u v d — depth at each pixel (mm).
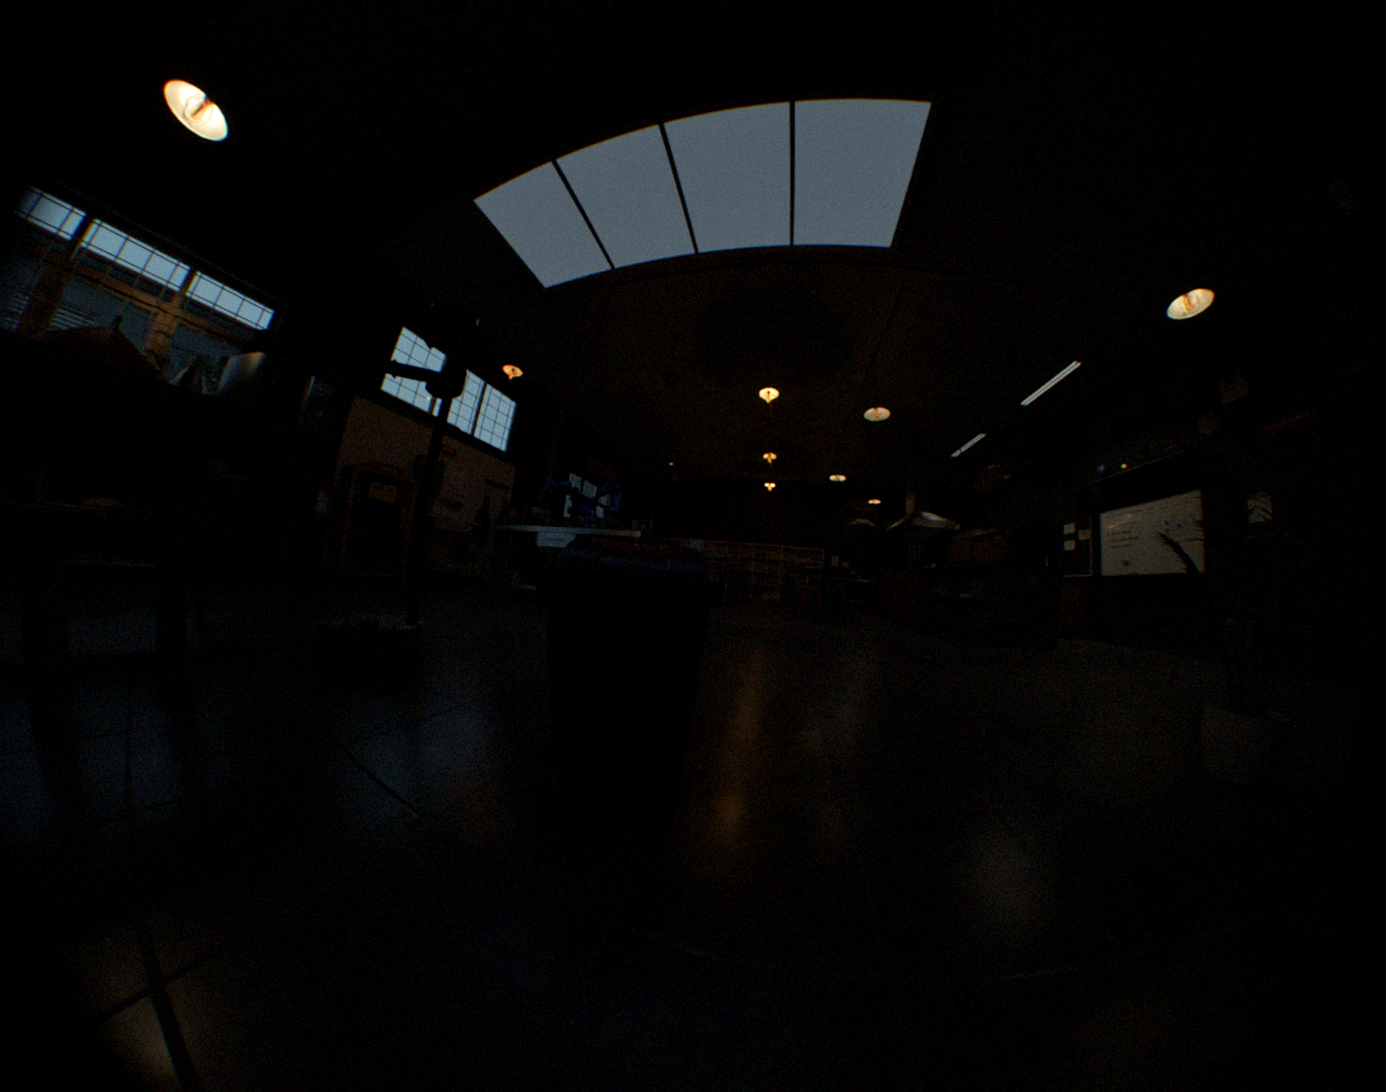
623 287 2967
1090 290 1613
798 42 638
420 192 1299
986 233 1610
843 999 183
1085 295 1685
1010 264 1779
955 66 548
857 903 304
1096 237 1181
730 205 1940
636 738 447
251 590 1273
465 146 1080
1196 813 243
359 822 295
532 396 5050
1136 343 1814
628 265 2637
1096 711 833
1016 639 2533
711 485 9913
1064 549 3633
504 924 237
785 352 3890
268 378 437
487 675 1010
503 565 4761
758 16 639
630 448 8056
